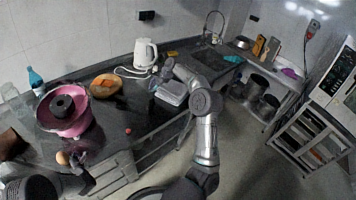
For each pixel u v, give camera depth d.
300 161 1.237
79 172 0.363
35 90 0.635
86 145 0.593
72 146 0.574
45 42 0.669
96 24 0.843
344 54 0.615
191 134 1.711
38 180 0.159
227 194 1.177
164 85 0.885
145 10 0.991
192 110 0.412
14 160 0.431
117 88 0.845
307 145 1.133
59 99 0.554
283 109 1.429
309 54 1.327
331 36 0.962
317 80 0.938
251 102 1.978
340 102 0.737
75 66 0.911
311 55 1.308
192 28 1.516
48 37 0.666
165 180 1.271
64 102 0.547
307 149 1.139
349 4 0.650
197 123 0.407
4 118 0.575
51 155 0.514
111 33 0.961
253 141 1.679
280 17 1.460
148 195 0.316
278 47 1.478
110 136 0.651
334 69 0.726
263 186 1.215
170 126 1.172
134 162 0.899
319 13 1.015
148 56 1.027
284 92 1.814
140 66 1.032
